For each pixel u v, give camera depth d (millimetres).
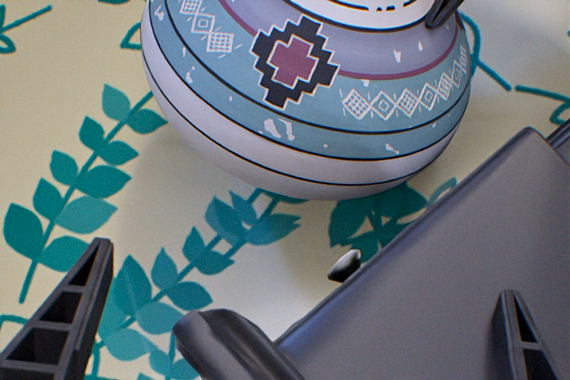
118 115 526
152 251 516
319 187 414
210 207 518
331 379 290
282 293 511
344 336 291
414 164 423
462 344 290
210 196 519
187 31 396
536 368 265
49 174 523
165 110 419
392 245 295
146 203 519
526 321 270
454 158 518
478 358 290
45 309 252
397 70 395
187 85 399
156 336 509
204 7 393
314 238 514
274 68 386
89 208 520
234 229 516
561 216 294
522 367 255
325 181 411
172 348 508
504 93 523
